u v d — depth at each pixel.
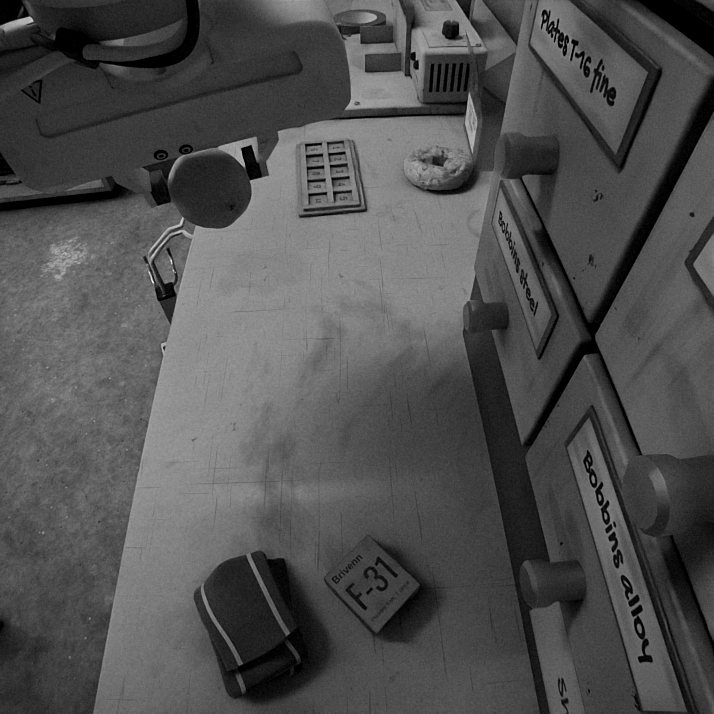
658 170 0.145
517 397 0.300
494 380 0.377
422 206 0.611
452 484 0.391
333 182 0.639
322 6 0.233
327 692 0.303
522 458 0.318
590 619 0.204
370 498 0.386
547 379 0.250
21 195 2.047
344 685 0.306
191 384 0.459
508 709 0.293
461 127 0.733
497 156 0.227
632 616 0.167
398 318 0.499
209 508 0.384
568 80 0.195
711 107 0.125
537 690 0.293
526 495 0.311
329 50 0.239
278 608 0.309
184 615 0.335
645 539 0.162
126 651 0.320
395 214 0.603
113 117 0.244
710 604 0.128
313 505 0.384
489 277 0.347
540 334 0.252
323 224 0.595
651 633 0.155
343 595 0.322
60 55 0.173
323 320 0.501
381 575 0.329
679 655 0.142
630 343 0.169
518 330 0.292
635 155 0.156
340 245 0.570
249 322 0.503
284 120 0.280
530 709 0.292
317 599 0.340
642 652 0.160
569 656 0.244
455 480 0.393
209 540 0.369
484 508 0.377
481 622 0.326
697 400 0.134
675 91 0.132
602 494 0.190
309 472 0.402
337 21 0.983
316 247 0.570
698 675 0.133
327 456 0.410
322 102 0.277
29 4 0.174
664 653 0.147
